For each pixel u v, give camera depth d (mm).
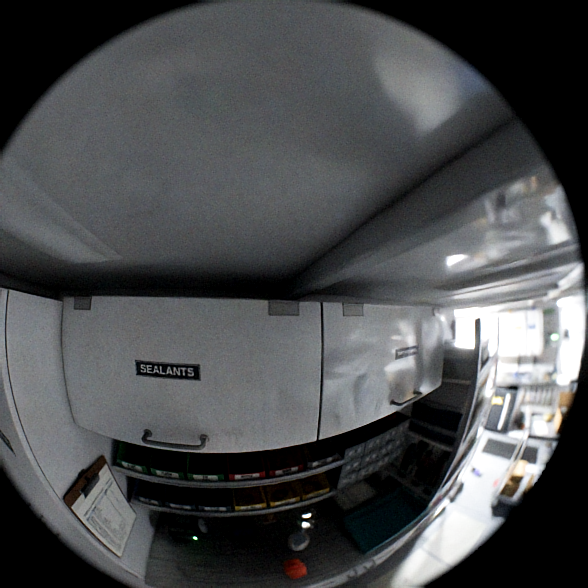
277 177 131
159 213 164
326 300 692
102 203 115
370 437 495
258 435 292
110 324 248
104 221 146
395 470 590
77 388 203
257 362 309
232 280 483
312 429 319
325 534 309
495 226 97
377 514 342
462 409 374
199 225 204
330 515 421
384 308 396
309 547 248
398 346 399
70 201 85
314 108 62
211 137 83
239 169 120
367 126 67
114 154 67
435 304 923
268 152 103
